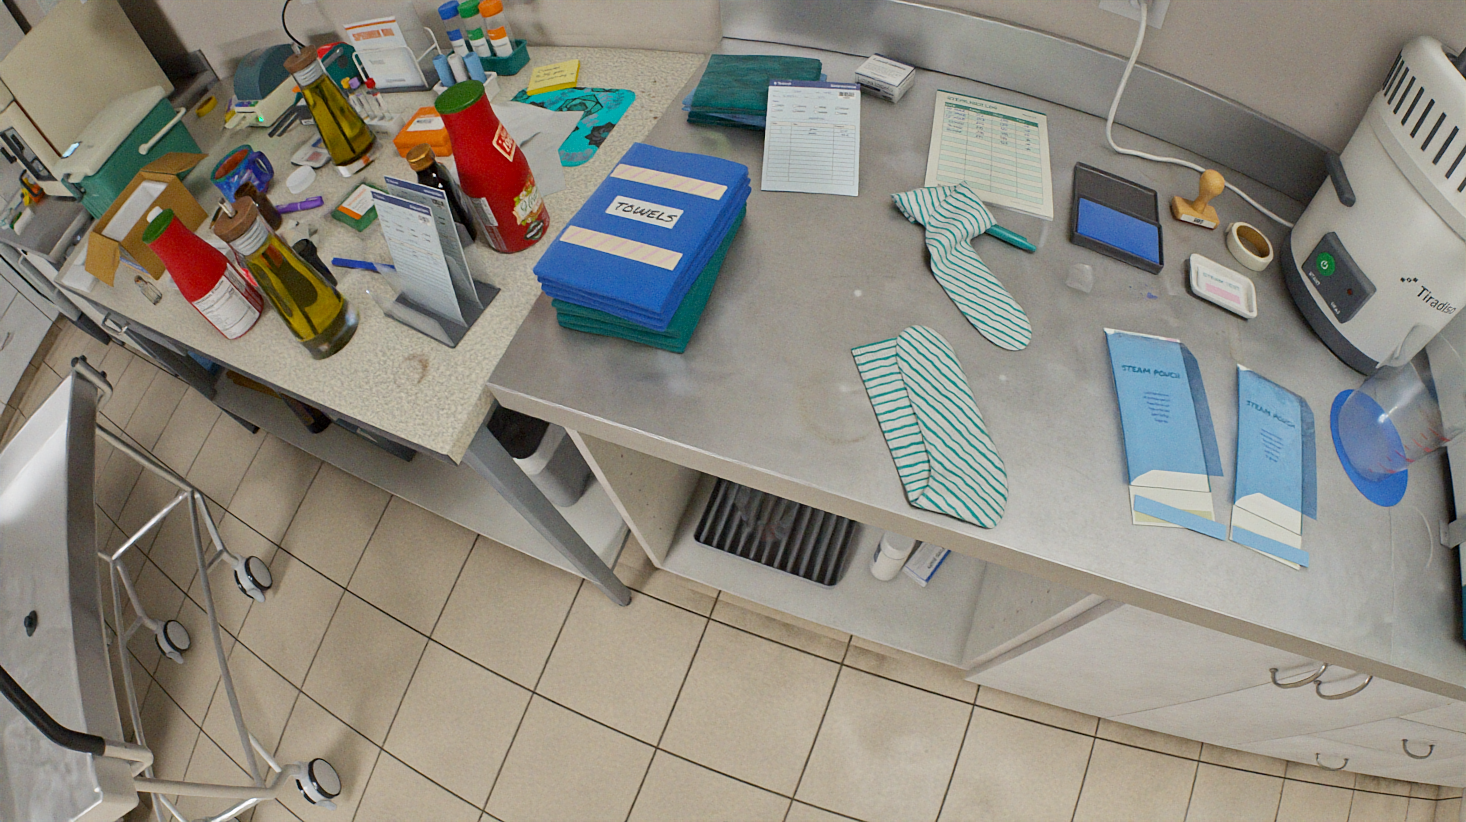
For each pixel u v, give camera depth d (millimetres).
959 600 1204
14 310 1885
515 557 1476
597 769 1247
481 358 660
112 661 1430
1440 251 326
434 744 1292
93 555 785
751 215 656
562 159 793
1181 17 527
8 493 910
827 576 1230
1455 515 404
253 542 1567
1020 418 524
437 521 1537
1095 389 528
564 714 1305
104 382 983
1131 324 554
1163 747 1111
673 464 1179
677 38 877
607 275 534
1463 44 277
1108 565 459
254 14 1013
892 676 1275
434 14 947
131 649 1445
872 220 638
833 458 526
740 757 1235
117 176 832
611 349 597
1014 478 501
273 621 1455
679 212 557
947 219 607
